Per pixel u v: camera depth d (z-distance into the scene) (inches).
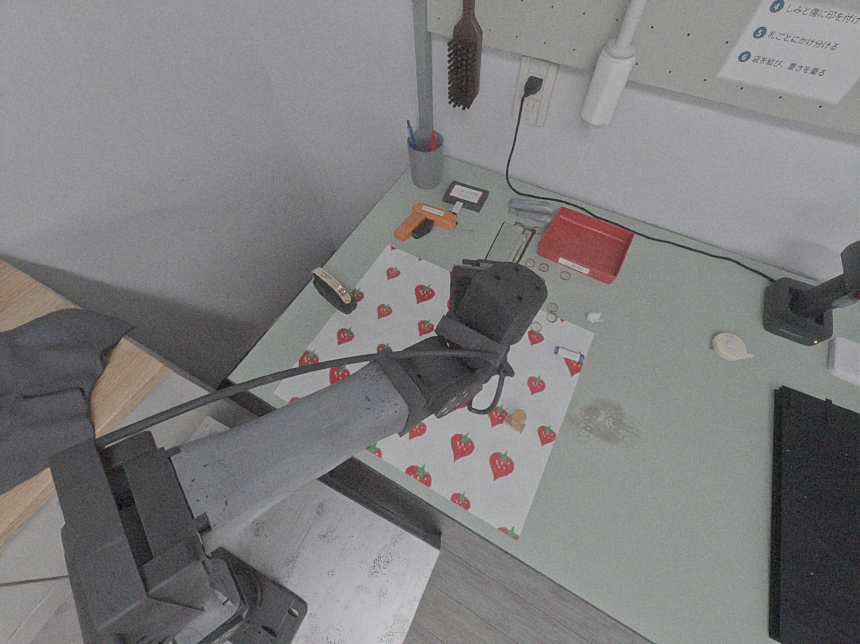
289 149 49.41
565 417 24.48
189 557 7.60
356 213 55.79
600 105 24.11
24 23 24.88
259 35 38.55
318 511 22.98
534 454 23.29
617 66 22.06
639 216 33.28
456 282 18.67
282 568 21.53
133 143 33.28
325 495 23.42
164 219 38.51
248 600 19.43
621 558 20.53
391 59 33.29
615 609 19.42
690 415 24.39
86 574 6.99
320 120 43.95
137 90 31.94
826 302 24.30
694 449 23.32
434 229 33.06
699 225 31.21
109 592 6.93
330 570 21.44
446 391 13.15
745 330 27.43
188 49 34.10
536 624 44.17
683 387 25.35
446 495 22.23
